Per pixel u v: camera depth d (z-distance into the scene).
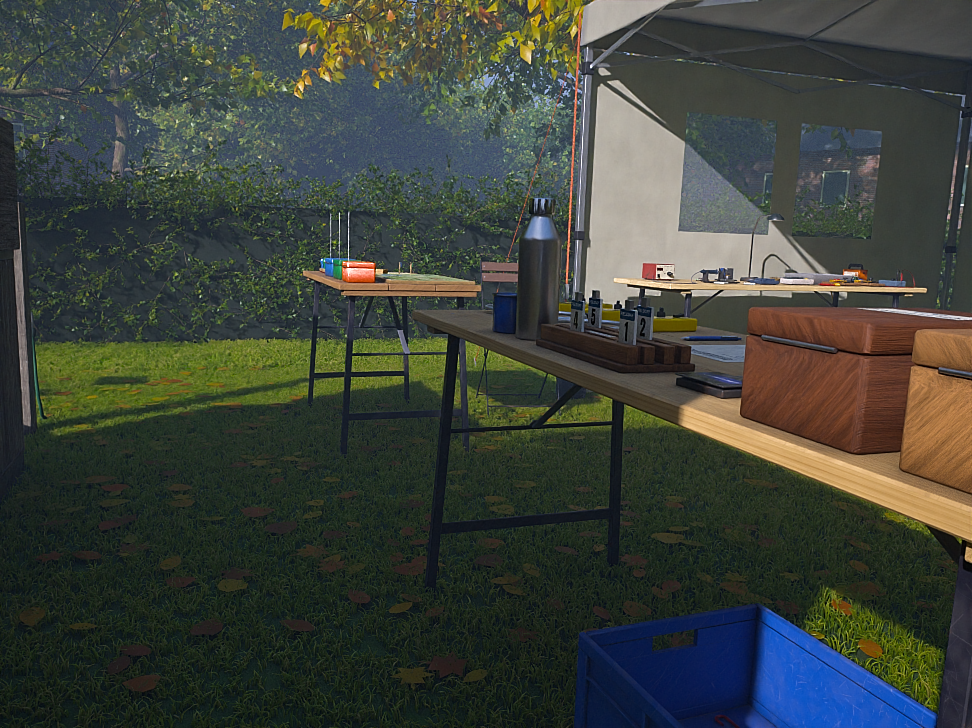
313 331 4.356
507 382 5.371
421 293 3.378
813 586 2.260
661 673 1.482
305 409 4.308
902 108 5.481
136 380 5.053
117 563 2.217
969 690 0.660
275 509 2.752
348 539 2.504
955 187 5.715
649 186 4.935
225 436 3.674
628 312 1.216
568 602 2.128
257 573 2.190
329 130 44.302
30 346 3.614
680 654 1.492
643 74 4.801
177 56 15.930
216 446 3.489
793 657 1.458
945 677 0.680
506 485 3.105
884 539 2.573
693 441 3.876
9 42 21.403
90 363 5.486
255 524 2.584
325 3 11.721
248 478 3.051
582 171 4.713
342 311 7.261
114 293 6.610
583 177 4.721
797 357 0.811
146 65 15.534
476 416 4.256
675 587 2.195
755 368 0.873
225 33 30.936
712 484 3.244
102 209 6.481
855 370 0.740
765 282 4.560
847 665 1.341
